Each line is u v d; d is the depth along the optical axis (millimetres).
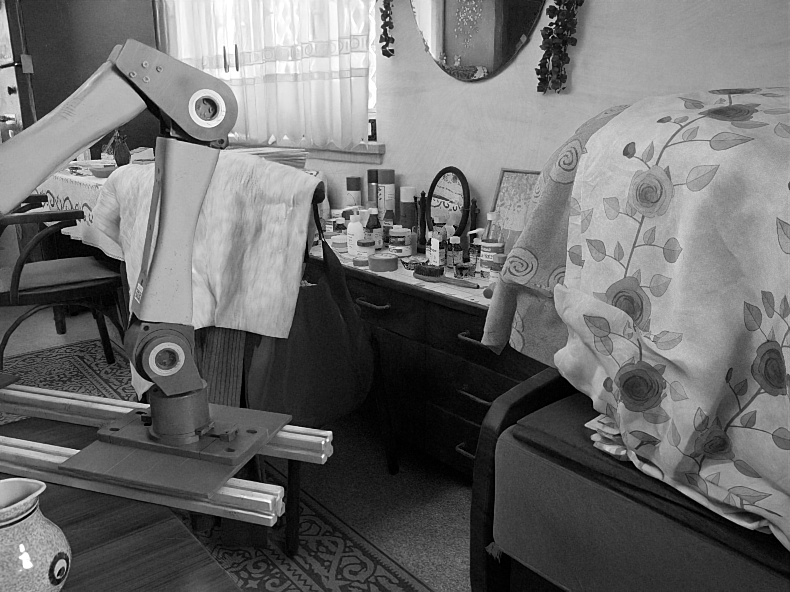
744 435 843
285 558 1557
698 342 855
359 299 1923
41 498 732
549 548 1170
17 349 2945
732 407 856
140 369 718
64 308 3385
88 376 2626
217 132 687
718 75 1474
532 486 1172
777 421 818
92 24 3183
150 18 3343
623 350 940
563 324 1102
